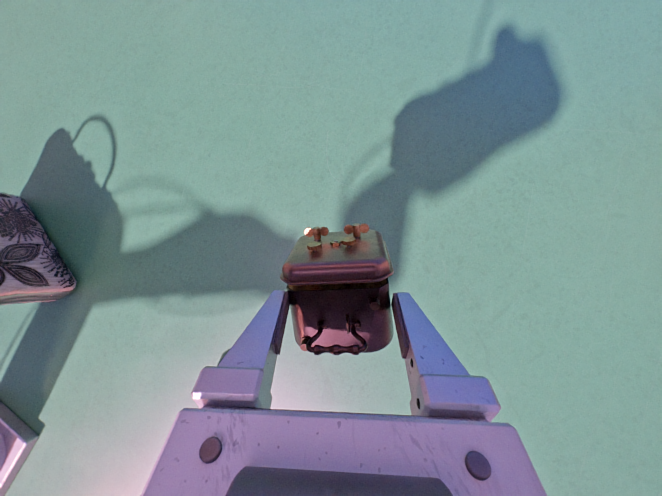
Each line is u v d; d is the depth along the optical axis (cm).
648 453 30.0
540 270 32.8
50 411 40.4
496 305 33.2
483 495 6.5
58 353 40.9
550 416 31.5
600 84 33.3
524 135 34.1
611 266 31.8
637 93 32.7
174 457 7.4
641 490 29.9
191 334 38.2
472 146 34.8
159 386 38.3
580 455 30.9
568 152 33.3
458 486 6.7
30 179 43.8
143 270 39.9
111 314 40.1
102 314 40.3
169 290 39.2
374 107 36.9
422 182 35.4
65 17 45.1
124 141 41.9
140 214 40.6
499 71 35.0
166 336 38.7
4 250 34.4
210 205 39.2
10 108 45.3
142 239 40.3
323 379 35.3
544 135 33.8
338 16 38.6
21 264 34.9
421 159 35.6
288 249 37.2
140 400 38.6
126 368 39.2
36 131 44.3
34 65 45.3
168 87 41.5
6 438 39.0
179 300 38.8
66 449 39.6
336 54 38.2
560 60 34.1
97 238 41.4
